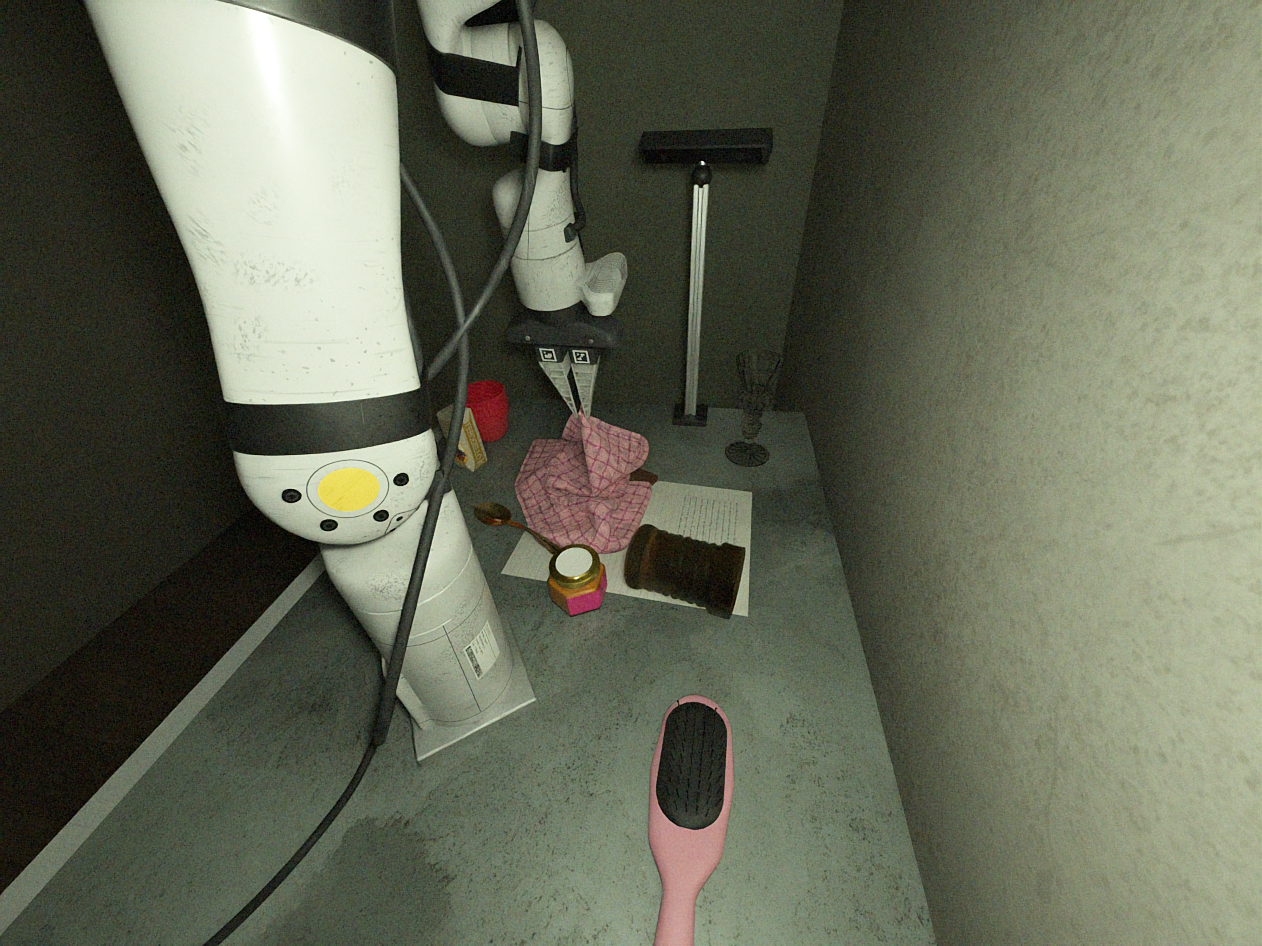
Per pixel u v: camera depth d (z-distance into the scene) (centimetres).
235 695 45.2
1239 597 21.0
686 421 80.1
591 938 31.0
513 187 38.5
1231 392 22.0
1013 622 35.6
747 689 43.7
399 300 21.0
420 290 182.3
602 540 55.4
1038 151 37.2
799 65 123.0
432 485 28.3
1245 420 21.4
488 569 56.6
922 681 48.7
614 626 49.6
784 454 73.1
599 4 122.9
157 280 165.2
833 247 104.0
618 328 50.4
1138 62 28.7
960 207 48.8
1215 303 23.1
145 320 162.6
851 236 89.9
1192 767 22.4
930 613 48.2
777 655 46.3
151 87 14.5
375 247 19.2
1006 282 39.9
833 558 56.0
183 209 16.2
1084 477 30.0
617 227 155.2
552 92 32.9
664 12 121.5
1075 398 31.3
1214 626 22.0
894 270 66.0
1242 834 20.3
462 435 68.0
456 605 33.1
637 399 194.6
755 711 42.1
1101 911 26.6
